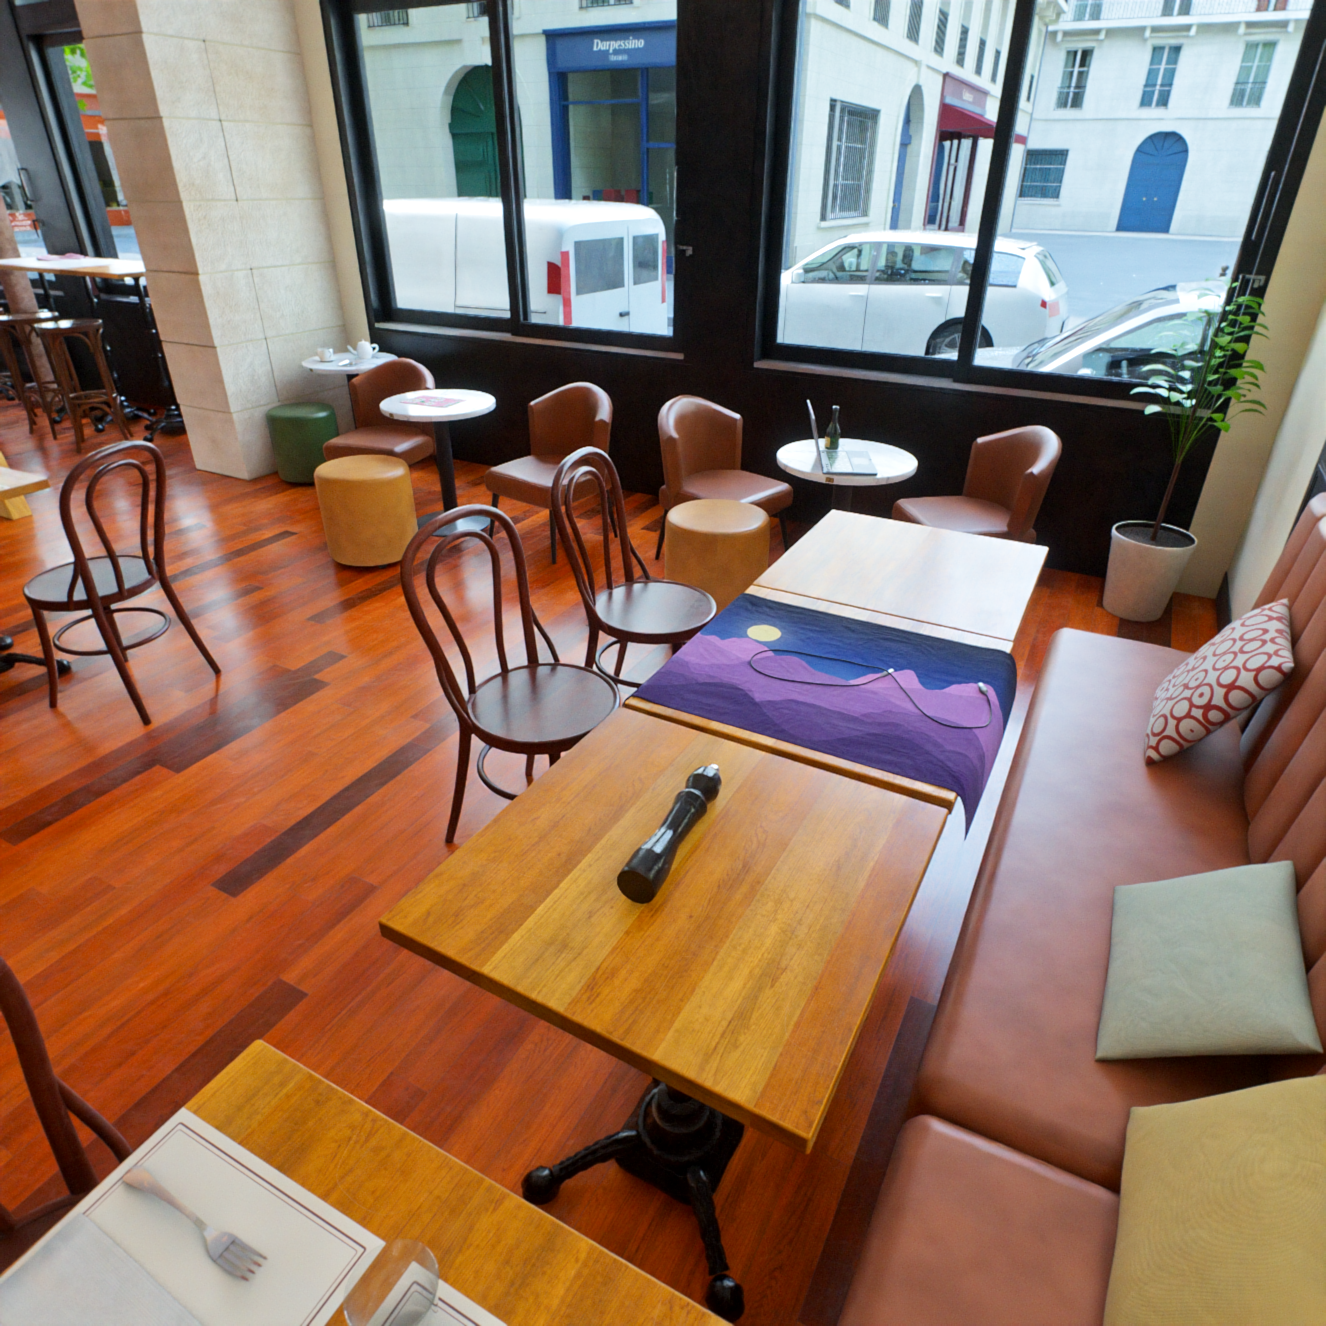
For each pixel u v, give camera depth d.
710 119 4.079
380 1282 0.800
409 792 2.665
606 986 1.099
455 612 3.763
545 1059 1.863
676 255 4.417
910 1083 1.820
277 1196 0.866
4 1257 1.098
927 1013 1.974
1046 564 4.249
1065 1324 1.008
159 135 4.445
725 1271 1.502
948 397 4.124
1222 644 1.961
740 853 1.318
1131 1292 0.972
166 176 4.548
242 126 4.767
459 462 5.724
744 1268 1.506
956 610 2.066
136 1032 1.909
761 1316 1.442
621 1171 1.653
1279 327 3.410
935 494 4.358
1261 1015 1.197
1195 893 1.451
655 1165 1.582
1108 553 4.089
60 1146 1.136
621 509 2.875
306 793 2.656
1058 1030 1.362
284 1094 0.964
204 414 5.270
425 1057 1.864
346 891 2.295
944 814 1.402
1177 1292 0.932
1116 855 1.714
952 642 1.921
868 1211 1.592
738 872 1.282
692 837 1.349
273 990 2.013
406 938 1.174
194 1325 0.763
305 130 5.112
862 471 3.357
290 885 2.312
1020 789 1.905
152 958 2.091
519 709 2.252
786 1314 1.445
